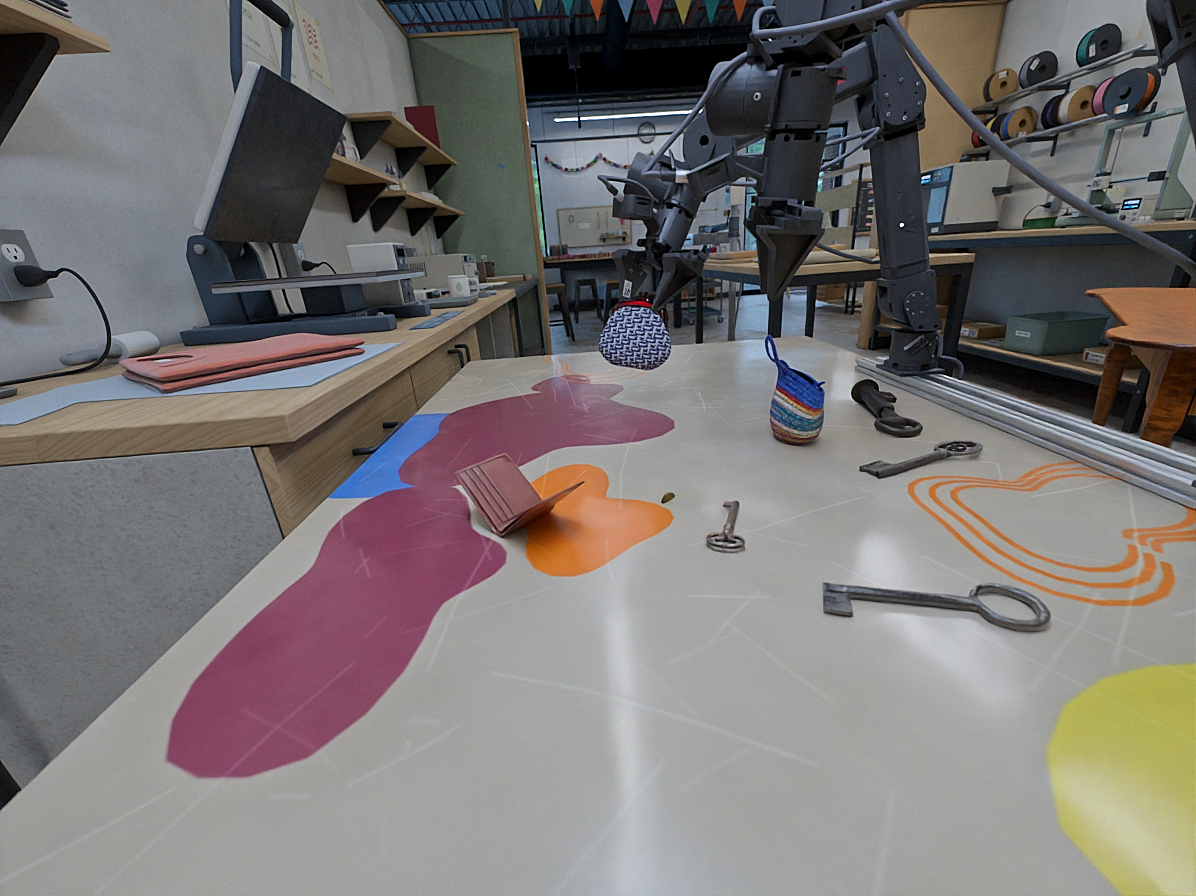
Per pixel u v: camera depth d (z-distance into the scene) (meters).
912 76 0.633
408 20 6.575
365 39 2.685
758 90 0.464
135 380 0.769
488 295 2.147
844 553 0.387
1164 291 1.742
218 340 1.195
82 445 0.549
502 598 0.363
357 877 0.202
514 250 3.946
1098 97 2.797
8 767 0.709
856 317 6.159
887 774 0.227
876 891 0.187
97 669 0.658
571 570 0.390
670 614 0.335
